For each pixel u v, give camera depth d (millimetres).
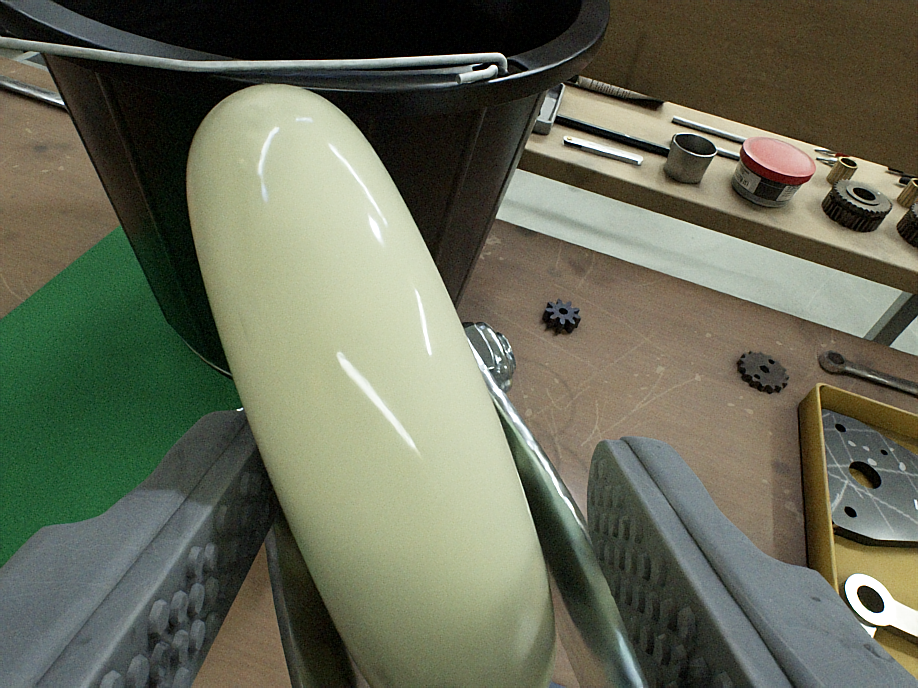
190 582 64
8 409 430
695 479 85
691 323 604
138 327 494
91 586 54
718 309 624
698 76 664
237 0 489
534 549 84
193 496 71
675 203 762
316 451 71
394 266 76
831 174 831
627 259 2169
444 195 343
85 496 398
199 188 86
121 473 412
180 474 74
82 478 405
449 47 504
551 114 839
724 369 568
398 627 74
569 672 375
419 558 72
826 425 522
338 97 251
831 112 647
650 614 70
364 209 79
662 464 87
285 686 348
